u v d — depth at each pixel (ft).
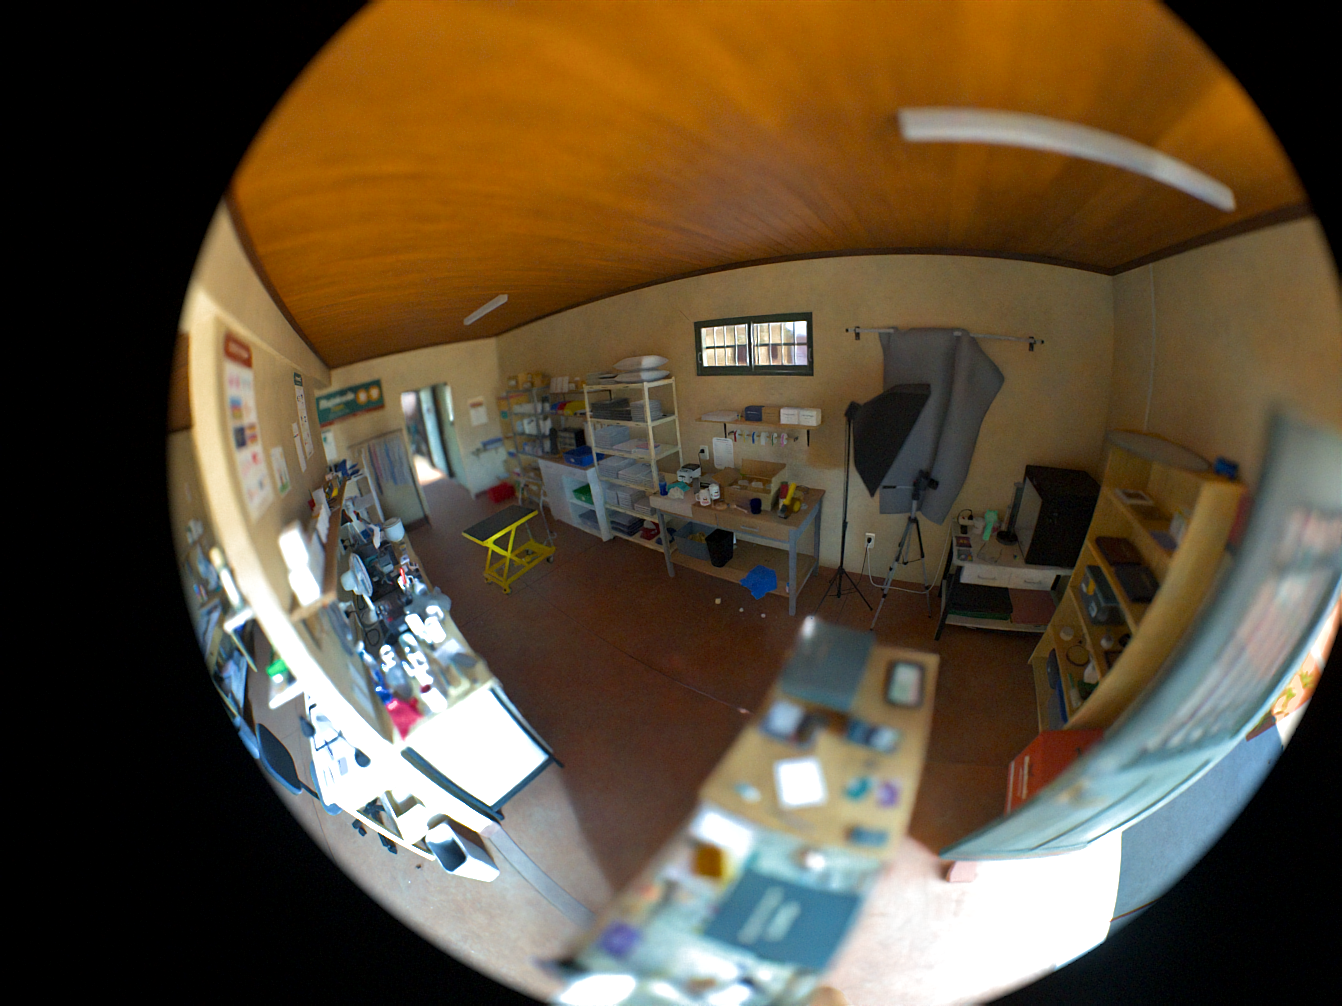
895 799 1.788
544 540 11.635
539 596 8.519
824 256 7.382
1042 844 1.284
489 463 15.879
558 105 1.508
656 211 4.404
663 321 9.900
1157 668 2.030
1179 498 2.660
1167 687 0.699
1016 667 5.474
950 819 2.743
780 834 1.630
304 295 1.604
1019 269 5.577
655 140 2.471
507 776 2.780
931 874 1.845
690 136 2.491
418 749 1.663
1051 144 1.526
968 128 1.784
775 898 0.961
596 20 0.744
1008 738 3.897
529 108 1.399
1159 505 3.139
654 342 10.263
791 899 0.946
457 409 13.753
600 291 10.051
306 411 3.071
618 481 10.761
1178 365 2.717
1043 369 5.965
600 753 4.272
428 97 0.656
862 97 1.840
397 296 4.189
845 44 1.200
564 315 11.921
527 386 12.463
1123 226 2.529
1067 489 5.103
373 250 2.126
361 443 8.230
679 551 10.072
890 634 7.326
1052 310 5.491
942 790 3.339
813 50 1.300
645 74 1.438
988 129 1.702
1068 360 5.614
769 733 2.609
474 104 1.030
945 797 3.187
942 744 4.258
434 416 16.897
